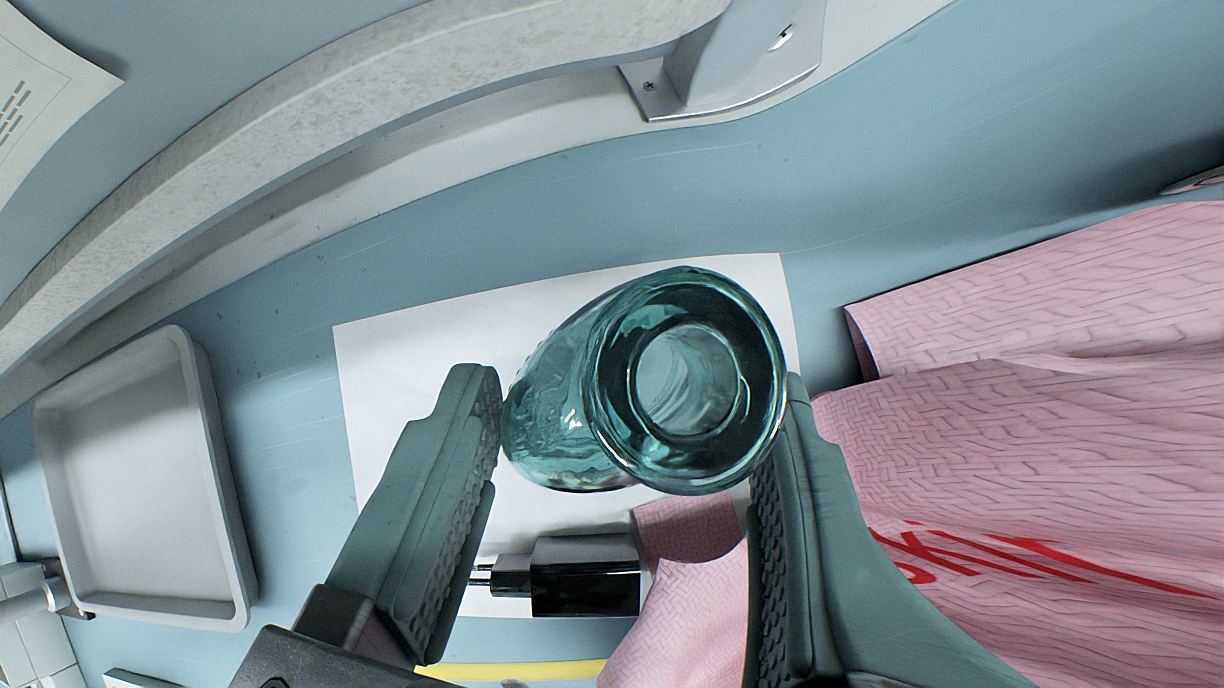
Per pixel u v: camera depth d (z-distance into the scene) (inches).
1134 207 4.26
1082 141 4.30
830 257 5.08
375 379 9.48
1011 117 4.40
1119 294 4.02
